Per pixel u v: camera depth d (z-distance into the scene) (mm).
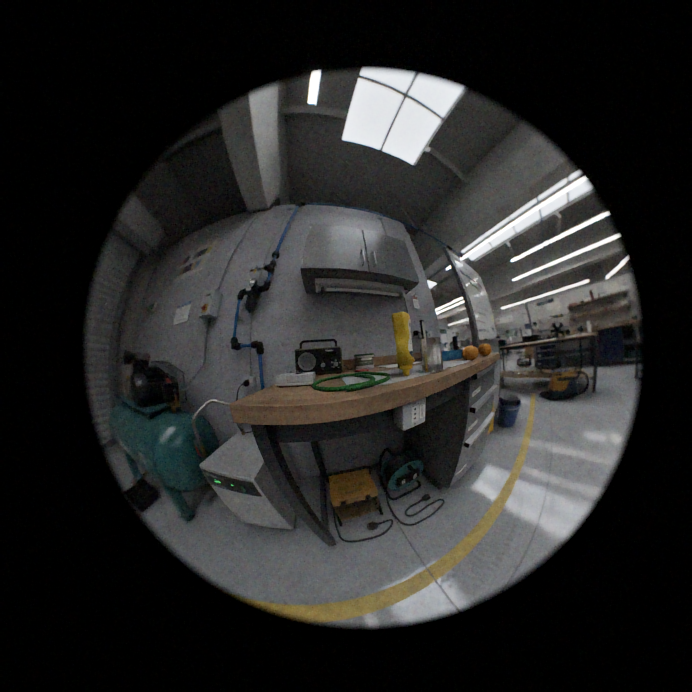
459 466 345
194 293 407
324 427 234
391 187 1130
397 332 330
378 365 830
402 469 457
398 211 1732
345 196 1339
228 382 523
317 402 183
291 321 718
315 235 550
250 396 187
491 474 279
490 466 341
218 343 517
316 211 862
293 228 766
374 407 207
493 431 647
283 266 723
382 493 455
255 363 614
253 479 181
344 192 1240
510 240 1293
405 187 1087
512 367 2214
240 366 572
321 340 635
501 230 793
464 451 357
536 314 1325
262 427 171
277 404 162
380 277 681
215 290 447
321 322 779
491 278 3181
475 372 332
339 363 602
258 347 556
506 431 540
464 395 395
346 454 713
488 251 2237
